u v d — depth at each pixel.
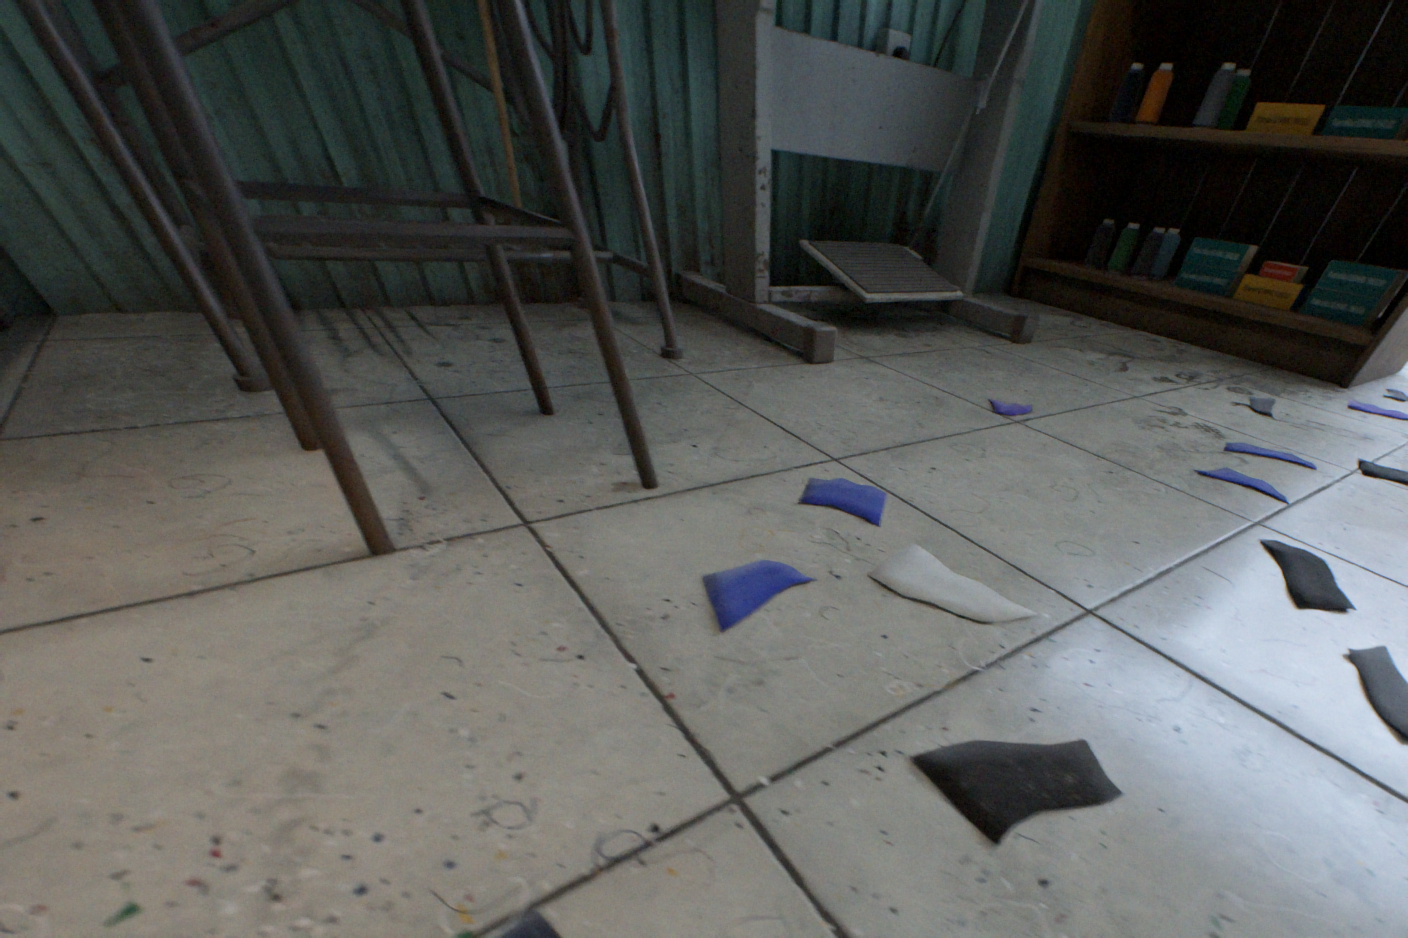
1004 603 0.485
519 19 0.349
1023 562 0.546
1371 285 1.248
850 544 0.539
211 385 0.664
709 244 1.228
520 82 0.369
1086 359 1.228
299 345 0.360
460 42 0.848
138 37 0.272
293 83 0.787
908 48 1.177
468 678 0.364
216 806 0.284
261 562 0.430
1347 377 1.258
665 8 0.958
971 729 0.375
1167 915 0.291
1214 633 0.488
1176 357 1.339
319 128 0.819
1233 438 0.910
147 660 0.348
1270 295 1.386
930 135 1.136
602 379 0.817
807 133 1.003
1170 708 0.410
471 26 0.848
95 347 0.715
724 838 0.298
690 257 1.222
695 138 1.088
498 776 0.312
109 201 0.759
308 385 0.372
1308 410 1.091
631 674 0.381
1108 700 0.410
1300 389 1.219
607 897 0.269
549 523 0.513
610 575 0.463
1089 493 0.686
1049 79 1.457
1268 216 1.538
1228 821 0.340
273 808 0.286
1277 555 0.604
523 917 0.257
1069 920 0.284
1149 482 0.732
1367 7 1.278
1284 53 1.400
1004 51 1.012
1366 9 1.280
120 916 0.243
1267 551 0.617
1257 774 0.370
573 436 0.659
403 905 0.258
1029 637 0.457
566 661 0.384
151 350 0.727
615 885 0.274
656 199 1.120
